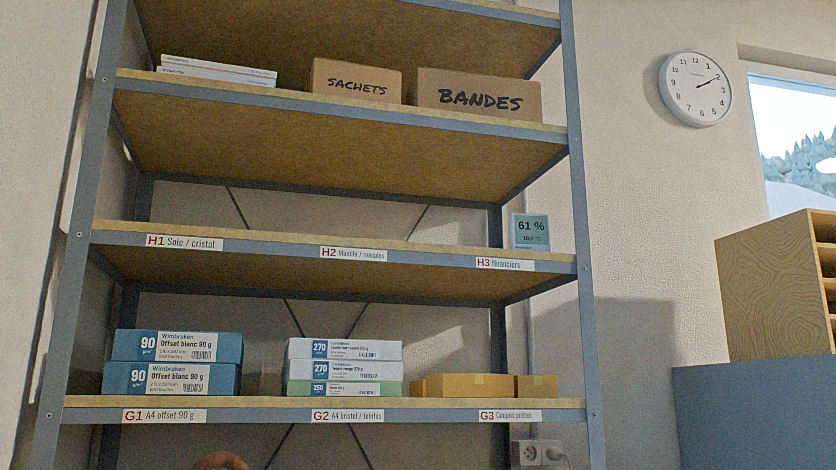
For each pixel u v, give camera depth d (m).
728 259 1.768
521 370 1.739
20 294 0.925
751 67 2.371
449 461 1.618
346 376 1.134
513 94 1.447
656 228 1.992
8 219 0.861
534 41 1.538
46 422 0.957
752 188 2.145
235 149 1.462
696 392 1.741
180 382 1.057
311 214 1.698
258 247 1.121
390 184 1.692
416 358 1.669
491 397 1.206
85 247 1.039
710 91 2.172
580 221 1.313
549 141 1.351
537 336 1.780
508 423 1.639
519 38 1.526
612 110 2.073
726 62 2.274
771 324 1.602
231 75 1.224
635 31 2.196
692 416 1.749
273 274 1.423
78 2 1.084
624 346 1.847
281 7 1.411
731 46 2.303
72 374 1.220
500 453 1.643
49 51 0.965
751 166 2.171
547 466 1.685
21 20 0.853
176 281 1.511
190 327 1.537
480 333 1.736
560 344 1.793
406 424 1.615
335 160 1.526
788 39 2.396
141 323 1.510
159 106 1.251
